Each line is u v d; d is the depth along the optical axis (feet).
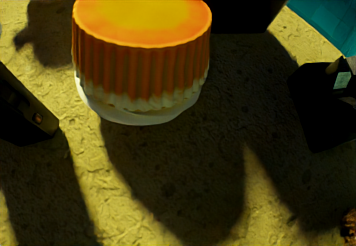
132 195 0.349
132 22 0.238
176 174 0.370
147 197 0.351
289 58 0.494
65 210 0.324
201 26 0.257
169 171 0.371
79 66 0.263
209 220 0.352
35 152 0.346
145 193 0.353
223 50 0.470
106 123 0.382
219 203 0.363
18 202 0.313
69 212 0.324
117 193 0.346
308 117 0.413
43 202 0.321
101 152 0.365
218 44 0.474
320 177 0.404
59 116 0.374
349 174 0.416
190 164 0.379
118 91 0.256
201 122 0.408
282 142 0.417
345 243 0.357
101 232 0.321
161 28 0.242
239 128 0.414
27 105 0.241
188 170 0.375
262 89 0.451
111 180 0.352
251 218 0.361
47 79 0.393
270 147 0.410
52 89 0.388
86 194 0.338
